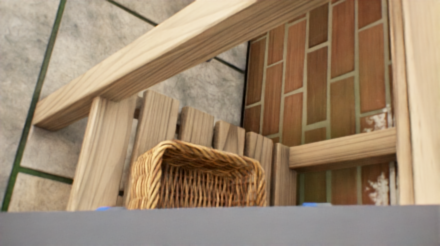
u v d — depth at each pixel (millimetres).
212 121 822
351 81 1006
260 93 1242
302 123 1083
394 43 290
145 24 1098
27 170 835
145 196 625
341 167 893
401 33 288
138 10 1092
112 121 678
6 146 814
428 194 231
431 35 260
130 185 679
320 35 1133
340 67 1045
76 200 613
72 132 905
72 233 50
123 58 604
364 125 940
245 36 465
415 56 263
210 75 1214
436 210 55
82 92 687
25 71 869
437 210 55
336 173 955
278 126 1143
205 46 494
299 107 1106
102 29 1009
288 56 1201
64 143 889
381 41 981
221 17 441
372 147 806
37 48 896
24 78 864
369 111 946
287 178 935
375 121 923
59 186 865
